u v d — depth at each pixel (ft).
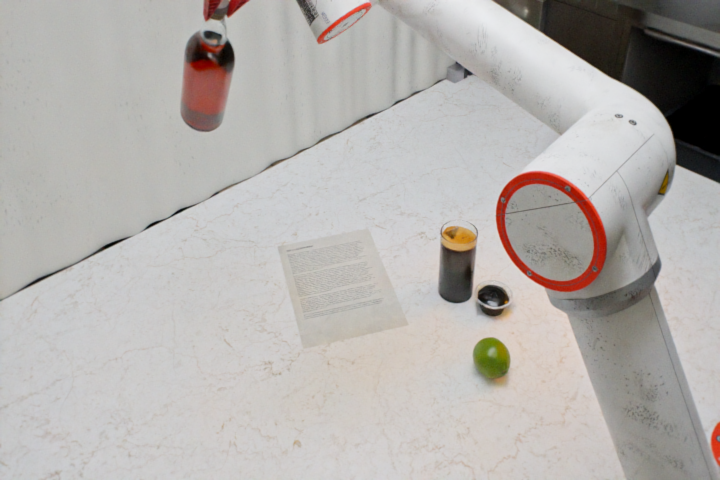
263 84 5.610
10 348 4.480
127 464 3.824
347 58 6.093
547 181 2.191
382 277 4.882
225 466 3.794
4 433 4.005
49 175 4.698
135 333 4.543
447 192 5.624
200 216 5.458
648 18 7.266
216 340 4.478
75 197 4.891
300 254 5.087
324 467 3.772
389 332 4.493
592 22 7.972
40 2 4.279
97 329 4.580
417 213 5.425
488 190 5.631
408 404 4.067
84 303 4.764
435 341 4.427
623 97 2.557
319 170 5.902
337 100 6.199
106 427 4.008
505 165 5.892
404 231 5.263
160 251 5.152
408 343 4.419
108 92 4.735
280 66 5.619
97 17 4.518
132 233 5.287
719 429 2.970
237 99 5.459
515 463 3.768
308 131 6.097
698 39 6.969
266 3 5.331
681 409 2.419
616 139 2.323
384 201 5.552
